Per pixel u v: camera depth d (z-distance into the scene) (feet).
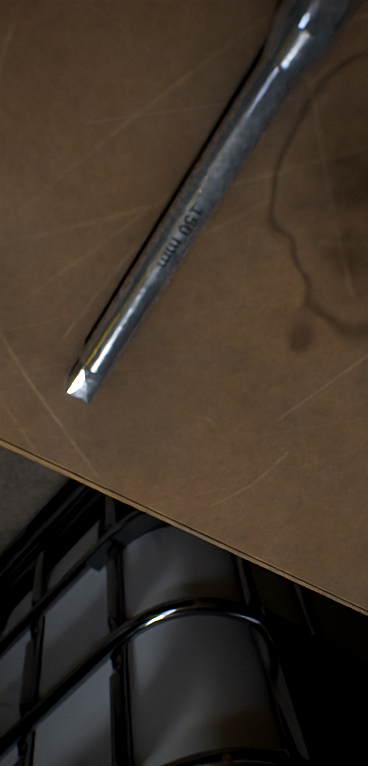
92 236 0.655
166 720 2.372
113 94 0.594
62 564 3.847
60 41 0.568
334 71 0.611
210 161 0.593
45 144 0.607
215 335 0.729
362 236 0.696
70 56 0.574
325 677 2.710
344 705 2.641
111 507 3.595
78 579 3.408
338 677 2.795
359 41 0.602
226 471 0.825
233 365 0.751
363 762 2.408
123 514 3.556
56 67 0.577
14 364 0.711
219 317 0.719
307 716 2.379
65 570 3.744
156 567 3.073
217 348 0.737
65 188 0.629
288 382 0.773
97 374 0.690
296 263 0.701
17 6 0.551
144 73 0.589
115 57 0.580
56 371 0.723
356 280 0.721
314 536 0.903
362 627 3.760
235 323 0.725
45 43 0.567
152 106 0.604
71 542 4.255
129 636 2.681
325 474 0.851
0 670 3.658
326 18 0.533
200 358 0.741
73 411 0.751
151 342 0.722
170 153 0.627
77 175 0.624
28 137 0.602
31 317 0.688
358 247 0.702
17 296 0.674
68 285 0.676
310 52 0.548
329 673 2.764
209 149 0.595
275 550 0.906
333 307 0.733
